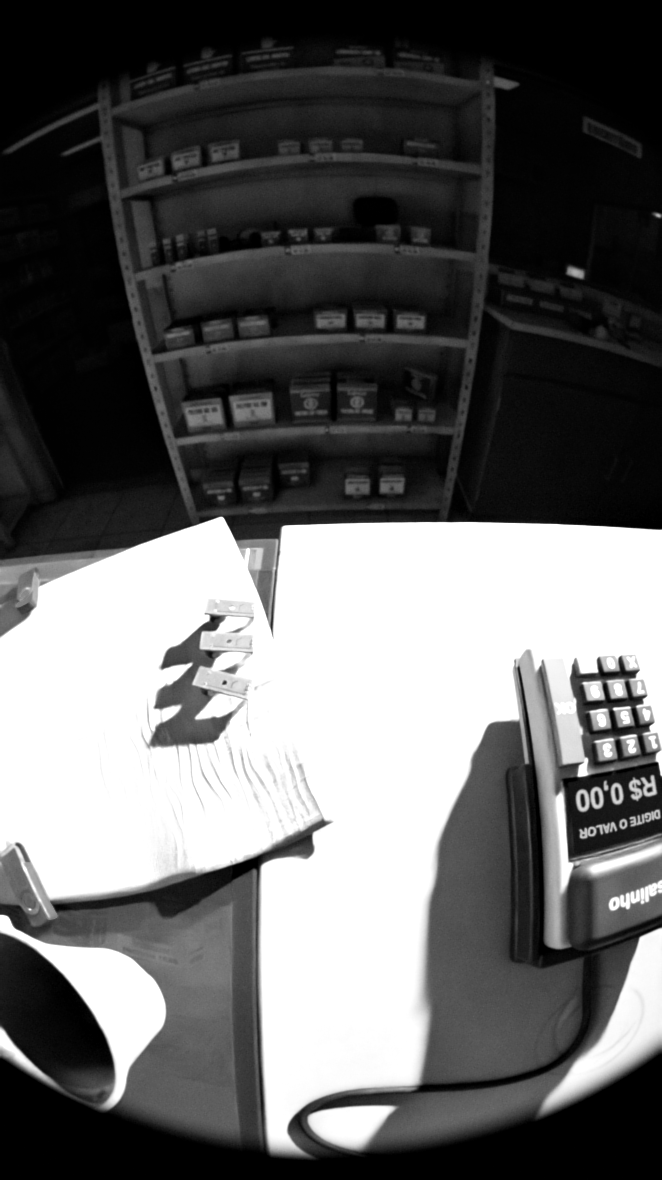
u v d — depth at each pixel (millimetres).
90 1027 95
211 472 1630
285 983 133
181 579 294
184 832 180
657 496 1427
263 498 1632
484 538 314
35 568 304
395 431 1355
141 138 622
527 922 128
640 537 315
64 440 2448
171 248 825
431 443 1787
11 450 1637
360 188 884
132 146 641
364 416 1341
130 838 178
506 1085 75
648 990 93
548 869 138
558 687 182
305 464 1620
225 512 1642
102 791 195
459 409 1270
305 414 1331
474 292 931
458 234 984
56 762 204
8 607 282
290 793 197
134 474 2034
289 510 1644
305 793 195
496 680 237
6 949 86
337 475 1747
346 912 159
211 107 547
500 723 219
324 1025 117
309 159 617
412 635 260
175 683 241
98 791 195
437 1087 82
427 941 146
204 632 246
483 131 491
